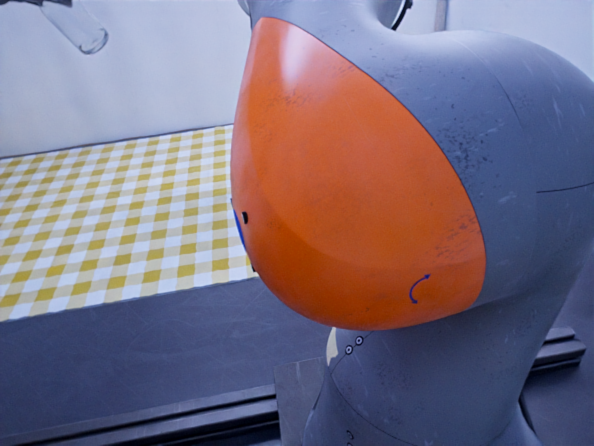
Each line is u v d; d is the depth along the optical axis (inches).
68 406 25.15
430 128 8.09
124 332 29.14
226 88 51.47
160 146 50.43
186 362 26.87
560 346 23.76
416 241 8.08
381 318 9.13
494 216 8.19
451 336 12.86
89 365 27.28
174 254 35.02
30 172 48.06
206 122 53.31
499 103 8.27
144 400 25.06
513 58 8.87
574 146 8.57
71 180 45.89
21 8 43.72
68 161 49.39
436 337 13.12
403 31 50.99
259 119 9.39
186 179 44.10
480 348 12.49
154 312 30.33
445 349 12.91
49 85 48.22
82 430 22.22
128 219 39.40
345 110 8.51
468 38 9.39
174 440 22.40
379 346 14.11
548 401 23.06
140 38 46.88
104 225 38.97
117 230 38.22
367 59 8.96
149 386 25.75
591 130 8.82
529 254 8.88
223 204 40.03
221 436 22.71
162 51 48.11
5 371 27.44
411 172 8.00
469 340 12.58
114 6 44.74
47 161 49.82
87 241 37.32
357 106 8.48
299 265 8.59
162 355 27.43
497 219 8.22
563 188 8.56
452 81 8.42
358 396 14.04
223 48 48.90
